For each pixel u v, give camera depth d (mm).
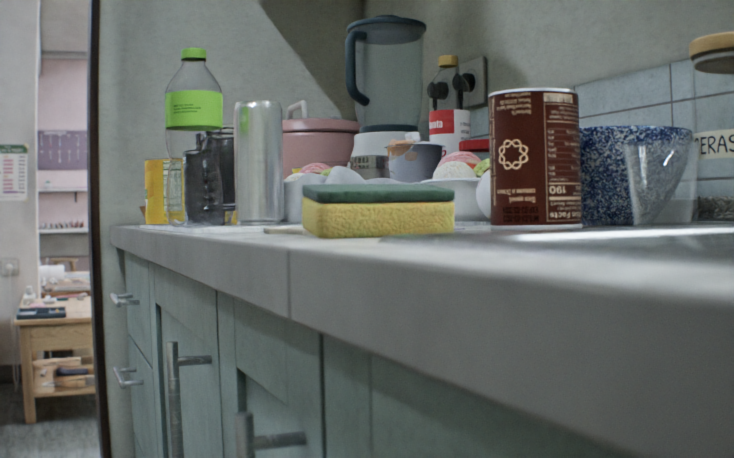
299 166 1517
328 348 439
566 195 619
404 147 1144
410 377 342
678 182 708
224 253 543
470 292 231
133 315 1496
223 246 546
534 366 201
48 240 8229
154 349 1197
